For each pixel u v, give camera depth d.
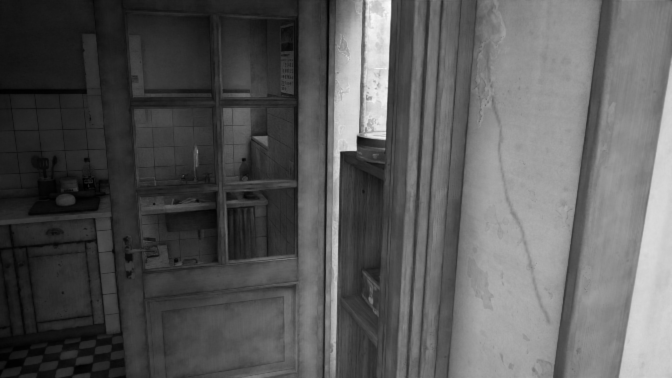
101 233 3.340
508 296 0.514
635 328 0.486
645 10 0.383
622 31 0.380
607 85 0.387
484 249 0.546
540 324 0.473
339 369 1.363
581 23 0.407
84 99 3.623
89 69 3.388
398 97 0.558
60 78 3.549
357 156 1.150
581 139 0.414
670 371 0.521
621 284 0.441
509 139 0.497
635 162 0.414
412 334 0.596
